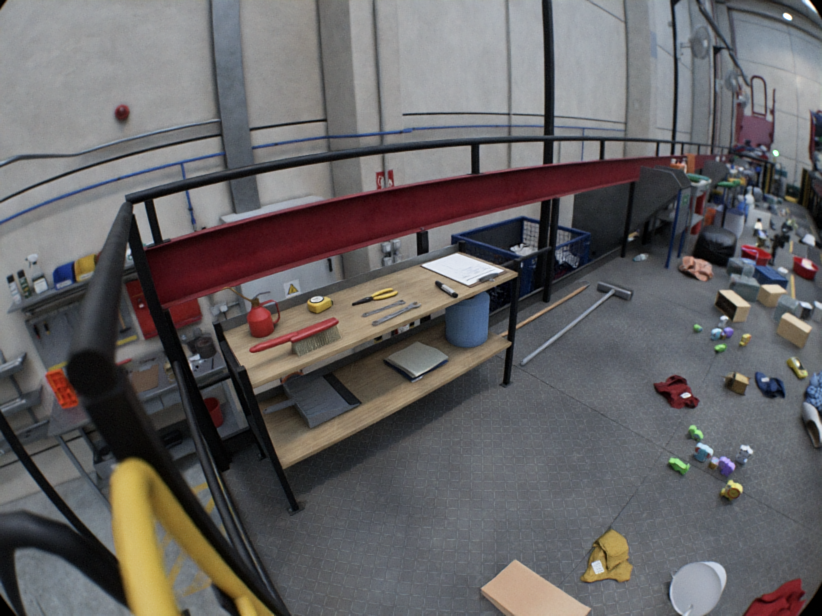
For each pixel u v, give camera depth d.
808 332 1.678
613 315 2.346
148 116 2.084
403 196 1.596
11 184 1.567
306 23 2.488
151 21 1.801
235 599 0.330
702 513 1.014
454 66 3.471
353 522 1.193
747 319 2.141
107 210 2.124
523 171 2.027
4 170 1.490
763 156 6.662
